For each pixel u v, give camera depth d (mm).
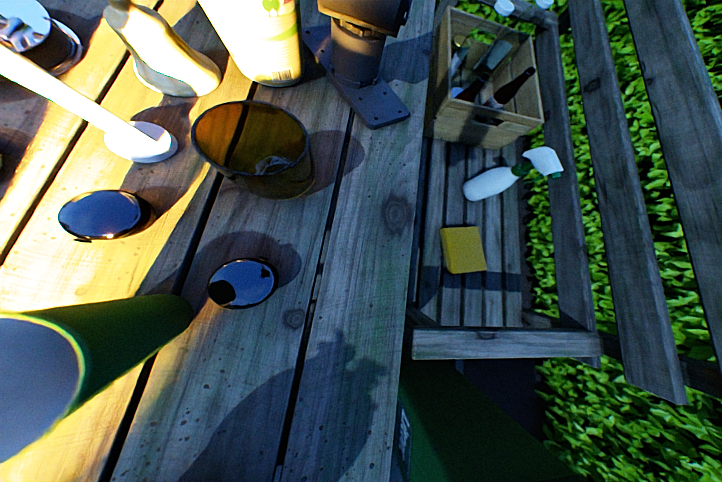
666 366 314
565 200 503
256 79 224
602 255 871
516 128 576
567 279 466
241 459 159
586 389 820
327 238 930
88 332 95
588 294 428
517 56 657
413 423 507
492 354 346
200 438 156
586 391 833
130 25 159
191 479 150
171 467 149
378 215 232
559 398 915
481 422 479
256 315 183
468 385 624
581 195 978
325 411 179
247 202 202
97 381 93
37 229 161
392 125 265
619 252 391
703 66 341
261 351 178
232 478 156
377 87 259
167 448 151
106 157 183
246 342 177
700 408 581
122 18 157
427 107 609
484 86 743
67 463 138
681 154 340
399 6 163
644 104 763
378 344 202
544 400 988
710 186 307
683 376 310
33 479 134
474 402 548
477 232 573
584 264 444
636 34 430
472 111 519
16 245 156
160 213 183
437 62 578
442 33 570
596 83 486
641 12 429
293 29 185
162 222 182
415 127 273
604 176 436
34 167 170
